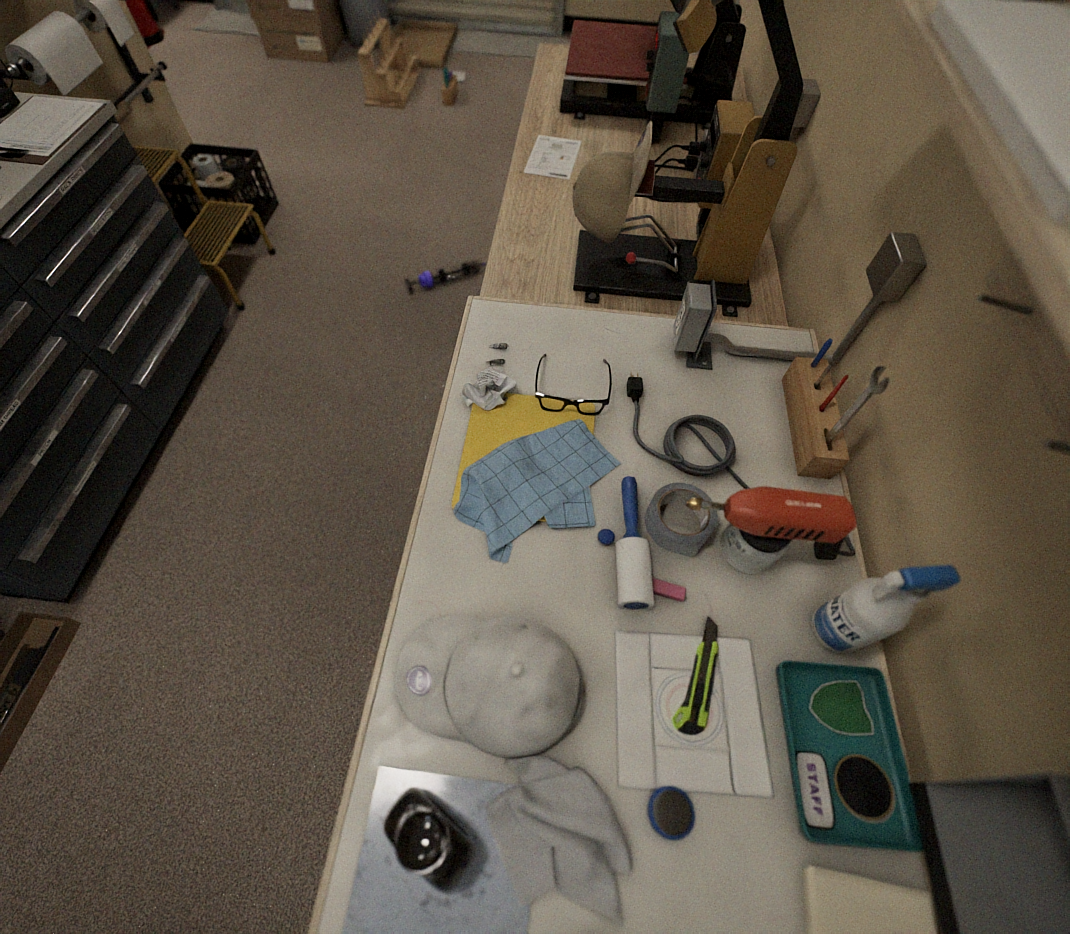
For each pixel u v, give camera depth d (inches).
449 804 28.10
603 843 27.45
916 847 27.20
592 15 152.61
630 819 28.09
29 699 60.99
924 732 30.55
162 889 53.80
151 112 94.58
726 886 26.76
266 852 55.58
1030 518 25.37
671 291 53.48
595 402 39.80
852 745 30.04
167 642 66.06
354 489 77.71
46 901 53.05
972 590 28.28
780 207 61.58
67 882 53.86
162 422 77.85
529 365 43.98
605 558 35.53
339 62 143.59
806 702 31.13
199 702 62.70
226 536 73.44
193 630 66.89
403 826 24.40
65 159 58.55
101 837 55.83
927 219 35.31
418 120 129.70
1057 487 24.19
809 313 51.10
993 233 29.58
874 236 41.39
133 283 70.03
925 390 33.65
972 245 31.04
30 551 58.90
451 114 131.50
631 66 67.96
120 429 70.47
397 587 34.15
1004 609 26.22
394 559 72.40
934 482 31.96
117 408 69.05
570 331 46.07
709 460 39.70
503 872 26.69
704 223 59.07
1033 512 25.25
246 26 153.02
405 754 29.34
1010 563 26.18
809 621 33.73
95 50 75.50
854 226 44.56
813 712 30.77
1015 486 26.38
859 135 45.42
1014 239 15.58
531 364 44.04
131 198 68.28
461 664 28.19
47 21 70.39
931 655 30.67
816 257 50.94
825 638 32.25
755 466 39.53
